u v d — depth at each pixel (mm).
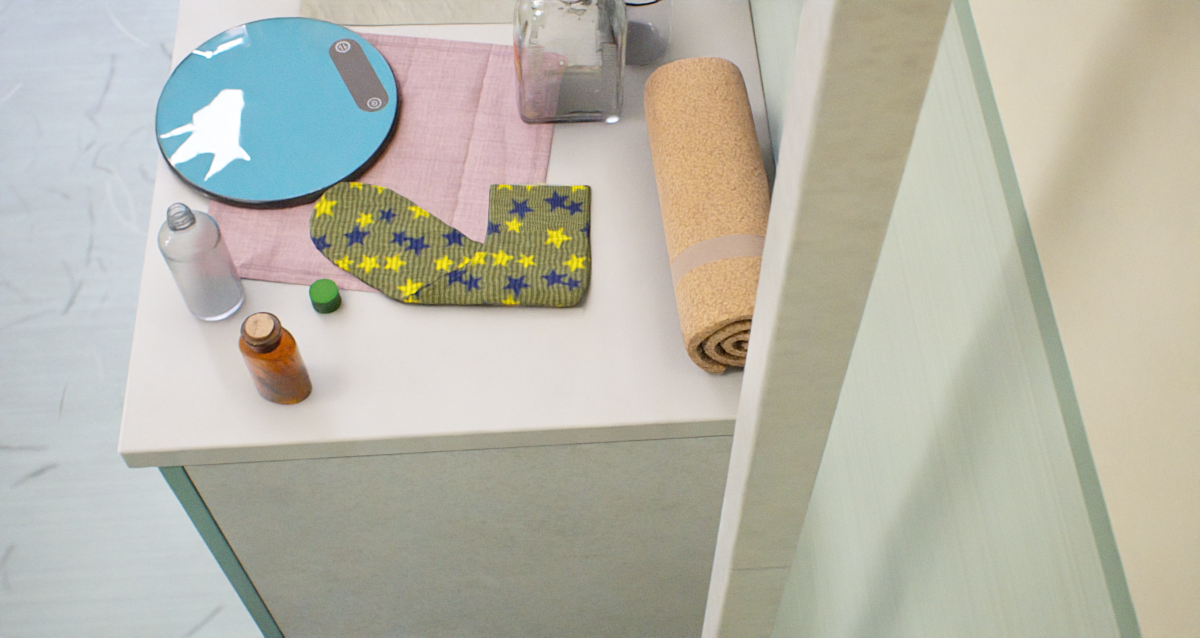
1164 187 405
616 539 1177
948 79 621
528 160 1126
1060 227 491
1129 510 443
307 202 1100
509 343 1036
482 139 1137
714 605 823
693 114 1051
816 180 454
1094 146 456
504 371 1024
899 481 756
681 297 991
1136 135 423
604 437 1016
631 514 1135
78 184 2192
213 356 1030
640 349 1034
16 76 2311
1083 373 477
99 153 2225
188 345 1035
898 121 431
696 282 980
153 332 1041
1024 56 519
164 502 1903
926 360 685
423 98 1161
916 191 687
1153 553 427
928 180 664
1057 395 502
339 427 999
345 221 1088
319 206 1093
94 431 1961
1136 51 420
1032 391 530
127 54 2337
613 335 1040
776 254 512
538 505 1109
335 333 1041
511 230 1084
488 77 1173
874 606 838
